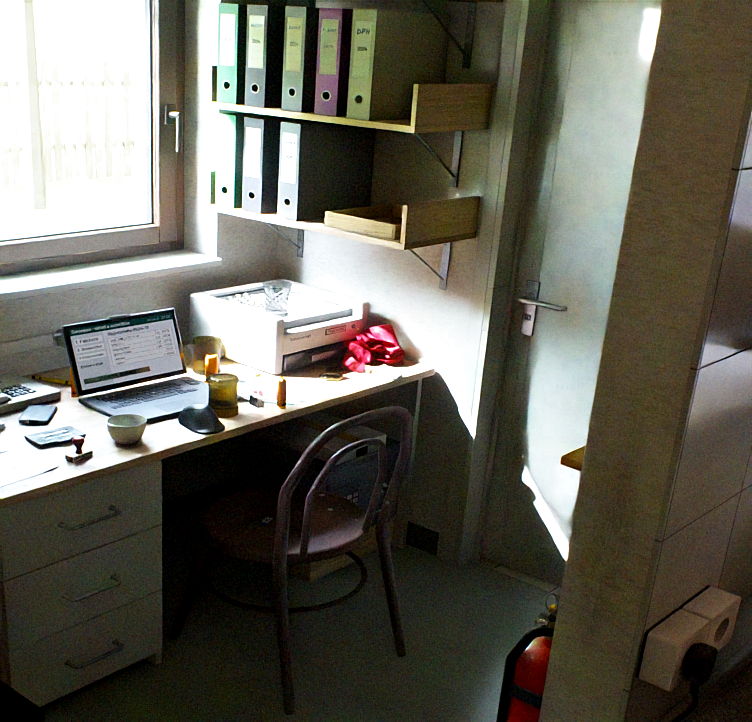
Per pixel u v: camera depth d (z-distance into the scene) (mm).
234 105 3027
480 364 3090
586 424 3035
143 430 2515
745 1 1002
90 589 2492
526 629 3025
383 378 3078
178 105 3208
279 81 2978
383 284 3258
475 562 3390
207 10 3067
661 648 1262
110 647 2601
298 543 2612
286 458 3158
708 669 1277
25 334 2908
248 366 3122
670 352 1146
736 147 1043
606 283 2876
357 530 2694
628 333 1171
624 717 1316
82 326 2755
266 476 3218
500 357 3137
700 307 1111
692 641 1278
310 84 2876
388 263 3223
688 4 1036
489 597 3185
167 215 3286
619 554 1255
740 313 1169
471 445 3191
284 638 2555
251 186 3081
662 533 1211
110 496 2445
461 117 2777
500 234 2932
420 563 3365
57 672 2500
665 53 1063
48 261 3053
